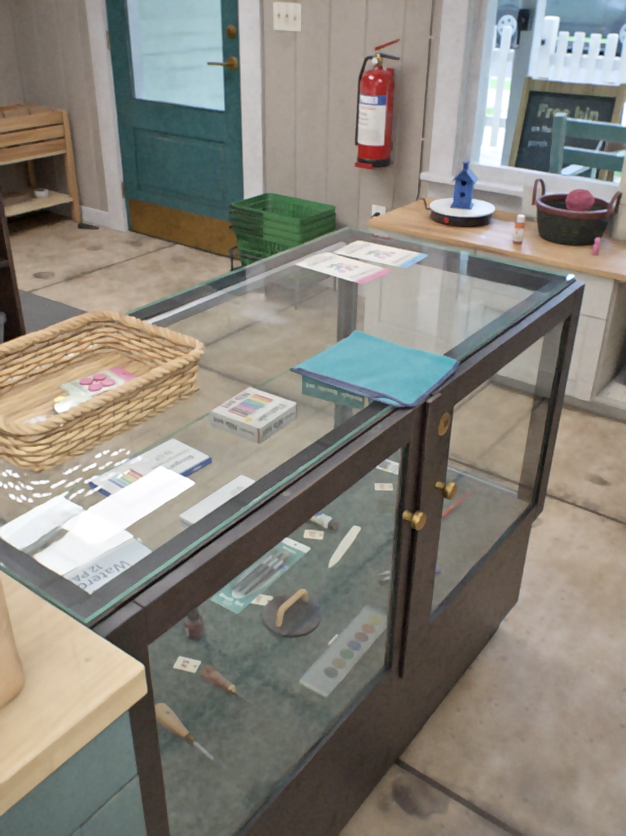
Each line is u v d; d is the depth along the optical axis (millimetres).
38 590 775
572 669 1916
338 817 1427
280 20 3704
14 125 4524
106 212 4952
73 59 4618
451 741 1734
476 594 1685
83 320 1179
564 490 2568
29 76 4902
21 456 935
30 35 4755
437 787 1639
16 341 1100
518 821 1574
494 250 2917
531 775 1664
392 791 1627
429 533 1305
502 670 1910
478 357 1261
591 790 1636
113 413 1002
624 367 3156
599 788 1640
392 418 1089
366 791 1506
